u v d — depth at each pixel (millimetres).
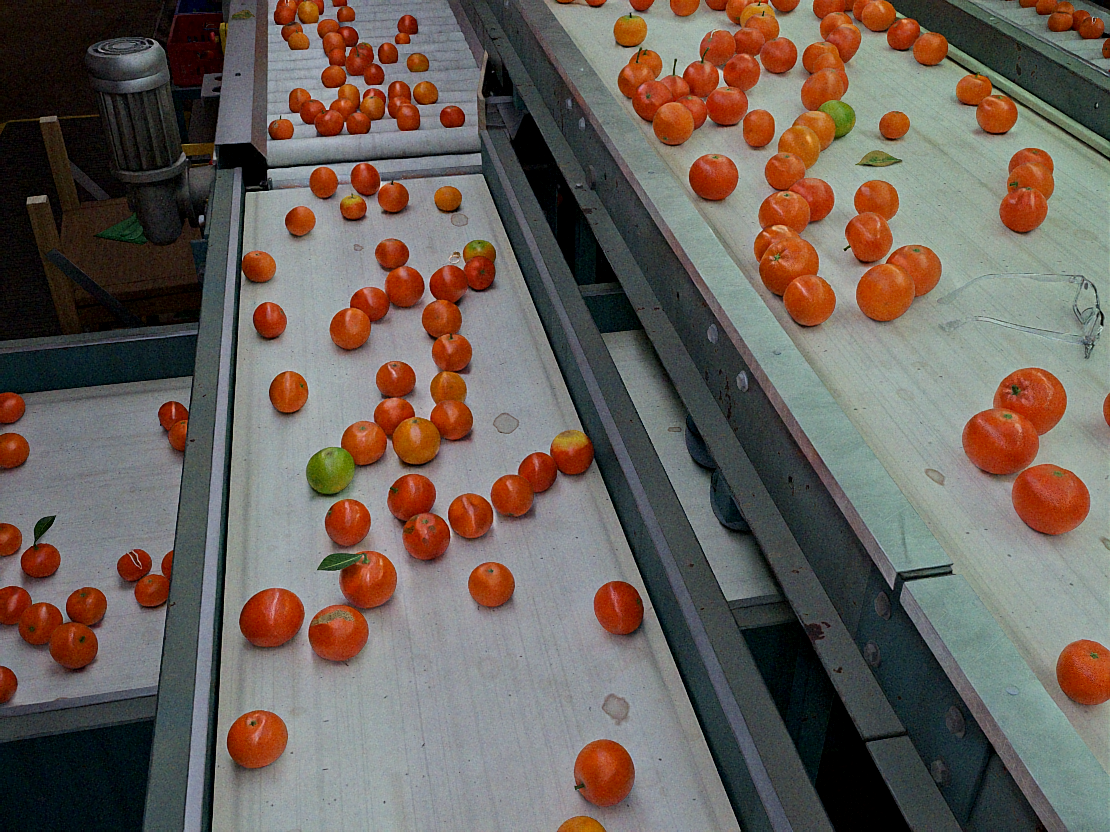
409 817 1041
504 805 1052
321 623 1176
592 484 1455
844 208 1416
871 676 960
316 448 1519
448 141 2397
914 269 1191
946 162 1540
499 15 2531
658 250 1468
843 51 1849
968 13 1867
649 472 1353
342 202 2103
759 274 1270
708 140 1603
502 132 2296
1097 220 1390
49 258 2438
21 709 1412
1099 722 750
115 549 1797
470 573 1315
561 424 1567
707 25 2071
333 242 2043
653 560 1260
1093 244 1335
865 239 1264
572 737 1118
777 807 959
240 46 2746
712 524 1852
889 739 905
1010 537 903
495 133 2291
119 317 2560
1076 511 879
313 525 1386
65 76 5652
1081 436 1016
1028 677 726
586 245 2428
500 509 1377
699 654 1116
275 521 1393
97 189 2930
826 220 1387
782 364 1035
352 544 1339
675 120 1547
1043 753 677
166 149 2208
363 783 1072
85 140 4923
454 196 2131
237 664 1197
